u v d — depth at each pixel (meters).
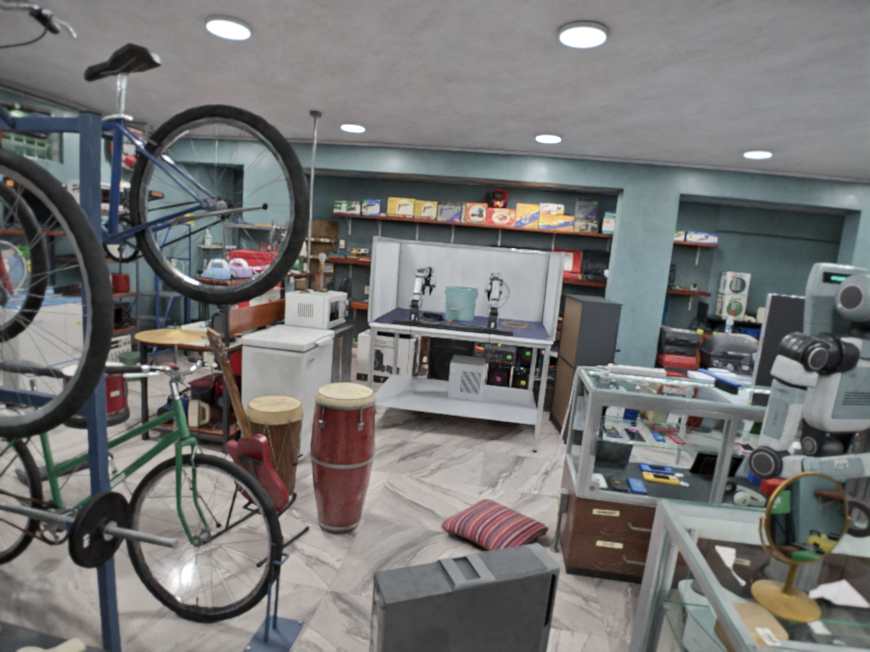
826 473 1.296
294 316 3.756
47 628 1.747
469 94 3.461
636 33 2.284
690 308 6.699
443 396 4.361
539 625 1.667
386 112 4.126
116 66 1.611
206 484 2.936
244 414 2.325
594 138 4.383
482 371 4.267
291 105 4.122
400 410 4.597
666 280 5.230
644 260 5.232
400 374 5.389
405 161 5.430
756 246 6.512
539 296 4.715
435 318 4.191
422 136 4.929
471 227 6.956
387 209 7.085
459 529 2.553
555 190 6.712
